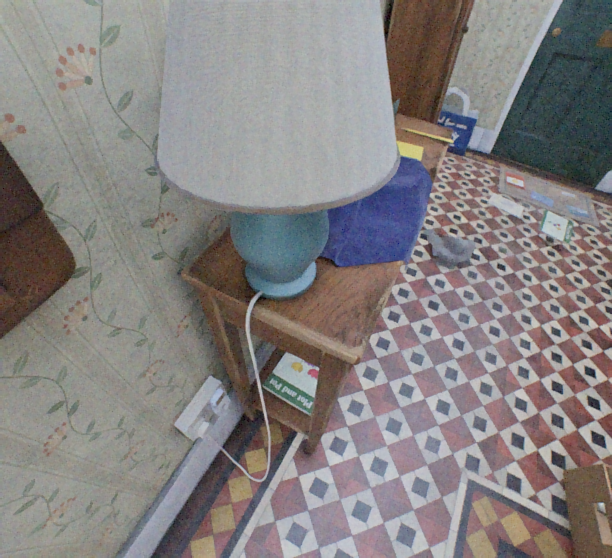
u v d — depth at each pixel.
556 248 1.709
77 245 0.330
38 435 0.362
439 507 0.897
